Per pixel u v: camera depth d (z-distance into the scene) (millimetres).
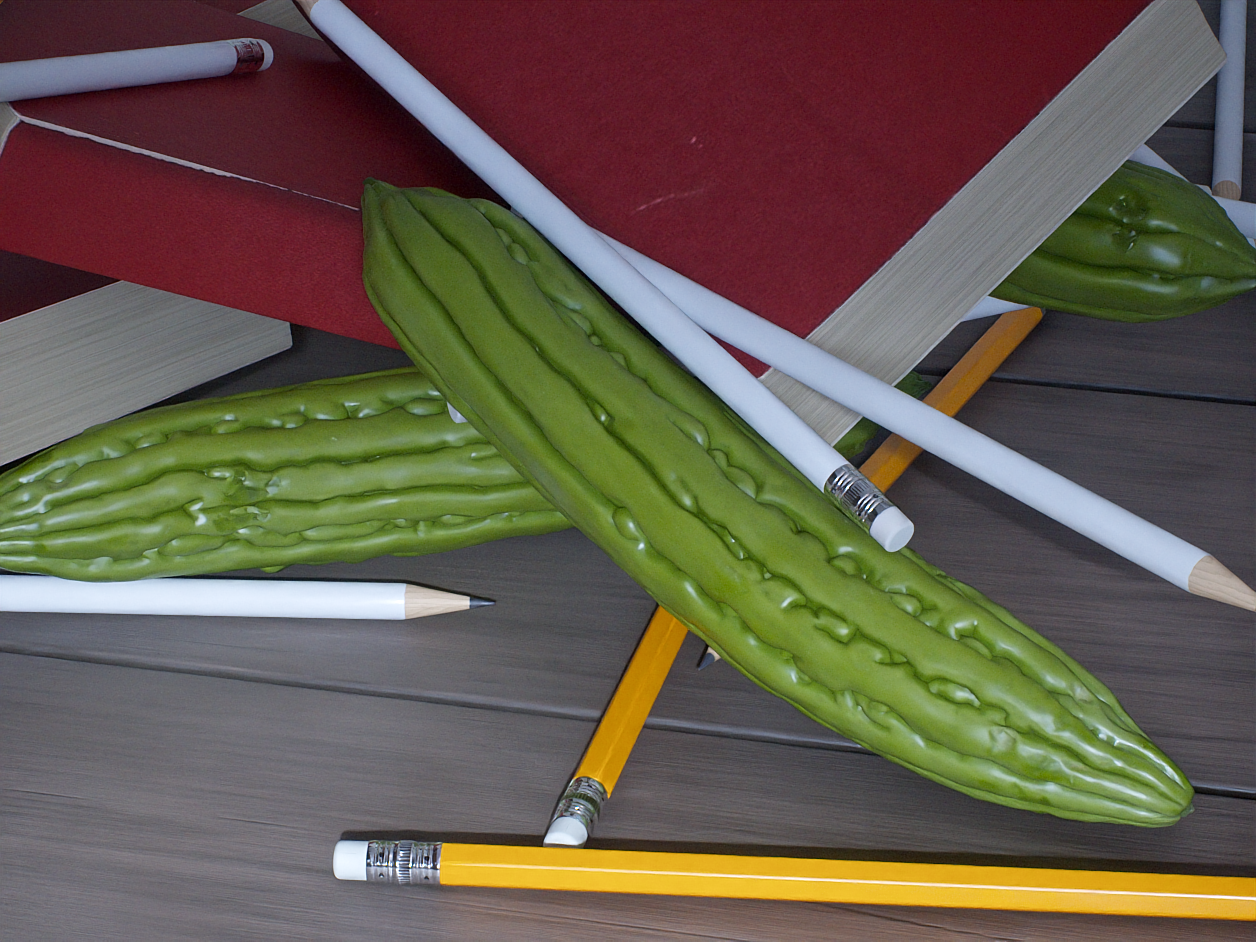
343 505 669
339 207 668
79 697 645
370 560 691
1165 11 639
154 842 602
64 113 643
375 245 654
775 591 608
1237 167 847
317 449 667
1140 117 650
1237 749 626
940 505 709
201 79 704
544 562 690
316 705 642
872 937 575
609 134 681
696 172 665
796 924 578
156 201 650
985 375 750
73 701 644
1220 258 666
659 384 632
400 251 652
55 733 634
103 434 661
